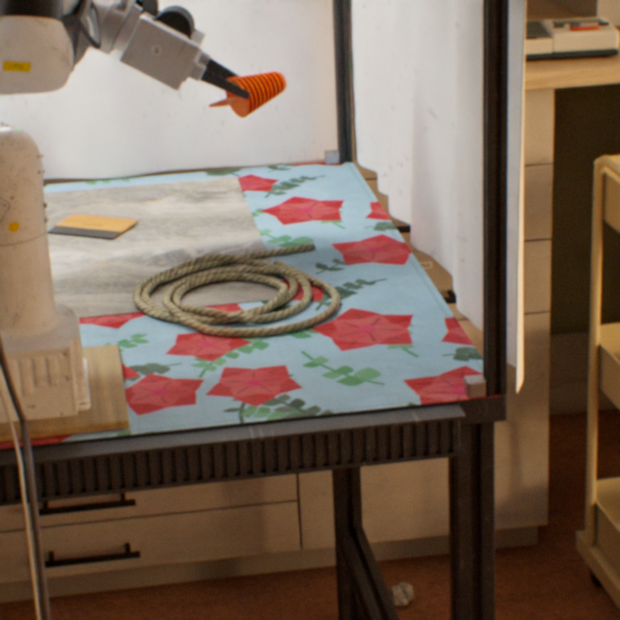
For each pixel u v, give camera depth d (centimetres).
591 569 279.3
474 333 277.1
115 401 167.3
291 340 182.9
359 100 240.0
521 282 164.5
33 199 160.8
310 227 218.8
